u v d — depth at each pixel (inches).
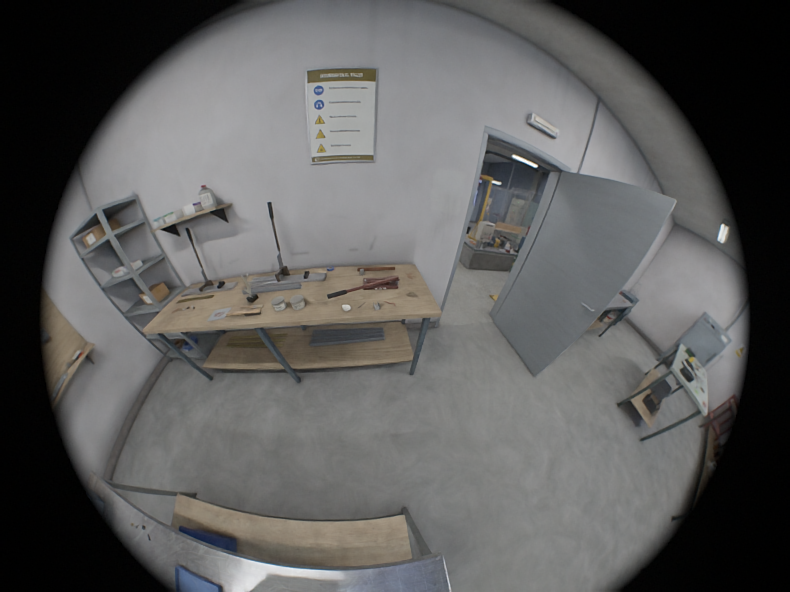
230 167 27.21
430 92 23.65
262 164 29.57
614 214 26.03
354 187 39.18
